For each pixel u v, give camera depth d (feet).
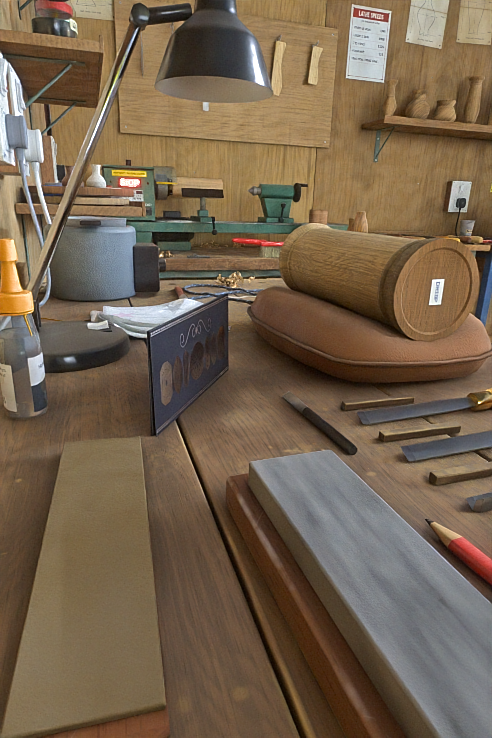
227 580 0.730
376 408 1.377
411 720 0.448
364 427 1.255
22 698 0.506
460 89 8.250
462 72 8.164
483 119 8.557
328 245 1.859
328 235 1.929
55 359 1.552
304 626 0.594
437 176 8.642
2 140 2.074
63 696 0.509
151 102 6.869
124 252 2.686
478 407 1.354
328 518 0.700
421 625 0.525
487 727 0.423
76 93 4.411
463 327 1.600
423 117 7.734
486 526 0.876
